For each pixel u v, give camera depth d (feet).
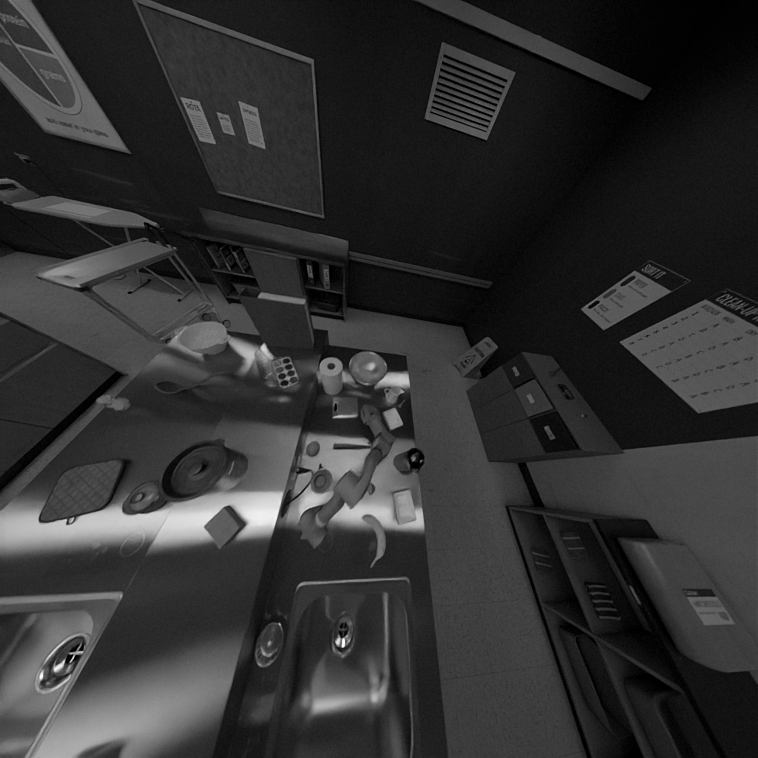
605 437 4.141
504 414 5.821
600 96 4.322
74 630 1.916
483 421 6.694
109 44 3.956
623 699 2.932
